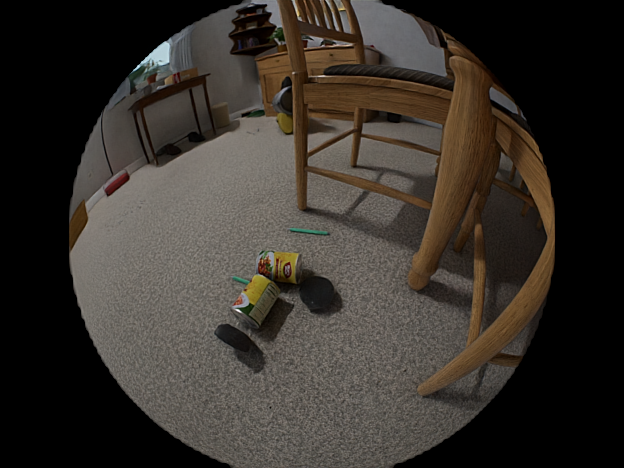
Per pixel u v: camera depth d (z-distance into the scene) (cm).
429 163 104.0
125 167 141.8
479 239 36.2
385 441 24.2
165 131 166.8
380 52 143.4
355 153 95.2
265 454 23.3
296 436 27.2
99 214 100.7
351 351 40.4
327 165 104.0
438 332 40.4
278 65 166.3
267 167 107.8
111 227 84.0
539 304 9.1
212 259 62.4
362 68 37.4
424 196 79.9
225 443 24.1
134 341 40.0
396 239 63.4
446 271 52.5
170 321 46.3
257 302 43.3
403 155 111.8
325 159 109.8
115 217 91.5
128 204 99.9
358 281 53.5
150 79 119.1
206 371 37.2
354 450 23.7
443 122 32.6
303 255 61.5
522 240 56.4
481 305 25.8
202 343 42.4
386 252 59.9
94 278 56.4
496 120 28.6
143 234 75.4
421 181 89.0
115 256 66.2
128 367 33.0
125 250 68.5
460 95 19.9
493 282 46.8
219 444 23.5
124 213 92.8
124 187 125.9
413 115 35.7
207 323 46.4
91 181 107.3
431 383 26.5
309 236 67.1
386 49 141.2
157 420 22.4
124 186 127.8
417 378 33.6
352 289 52.0
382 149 118.7
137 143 144.0
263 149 130.3
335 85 41.2
